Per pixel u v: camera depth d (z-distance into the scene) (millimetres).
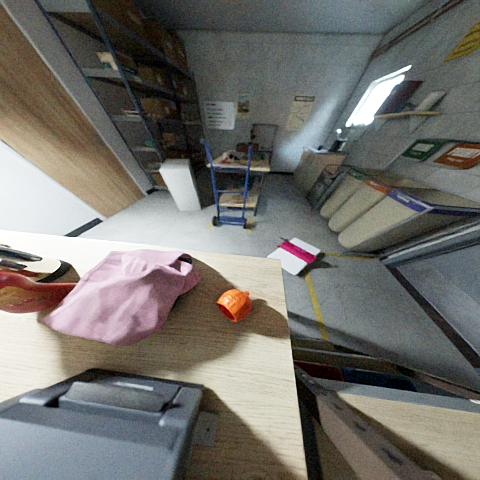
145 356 208
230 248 1477
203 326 242
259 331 240
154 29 1584
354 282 1212
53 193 1275
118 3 1170
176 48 1961
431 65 1282
